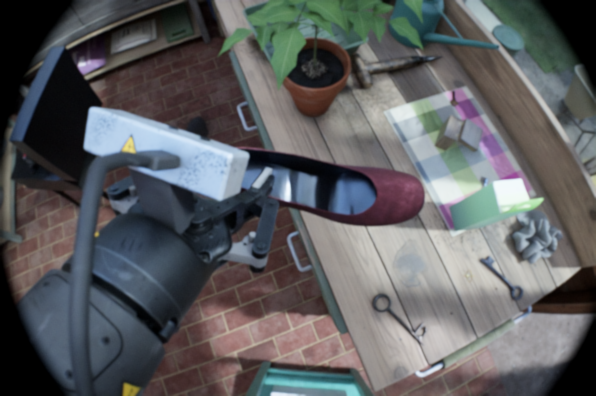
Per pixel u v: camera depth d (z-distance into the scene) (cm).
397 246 59.0
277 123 67.8
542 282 56.5
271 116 68.4
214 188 13.1
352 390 114.4
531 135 61.3
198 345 132.6
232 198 20.9
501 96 65.6
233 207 20.4
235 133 169.0
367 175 31.4
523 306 55.0
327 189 34.4
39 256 143.8
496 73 64.2
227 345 133.0
